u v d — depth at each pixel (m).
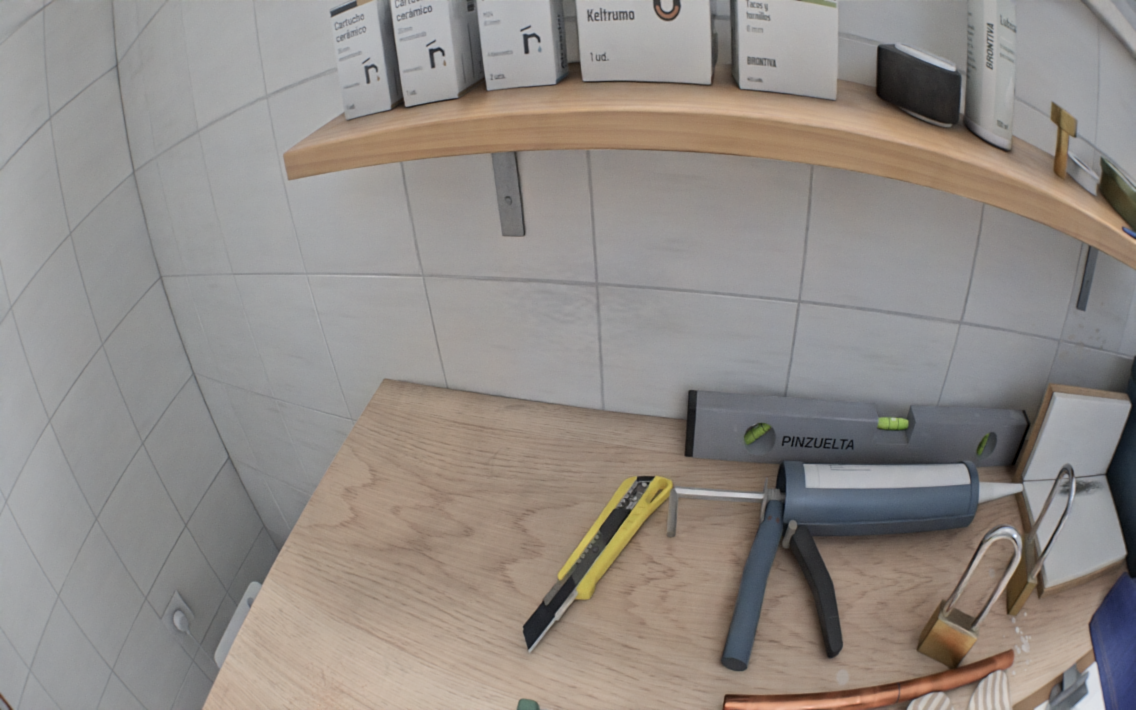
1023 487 0.322
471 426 0.543
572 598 0.374
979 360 0.375
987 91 0.212
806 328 0.431
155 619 0.661
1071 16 0.162
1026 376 0.354
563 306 0.498
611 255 0.458
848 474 0.365
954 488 0.325
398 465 0.510
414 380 0.612
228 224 0.592
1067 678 0.155
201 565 0.837
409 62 0.325
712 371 0.484
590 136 0.268
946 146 0.210
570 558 0.400
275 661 0.339
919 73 0.230
